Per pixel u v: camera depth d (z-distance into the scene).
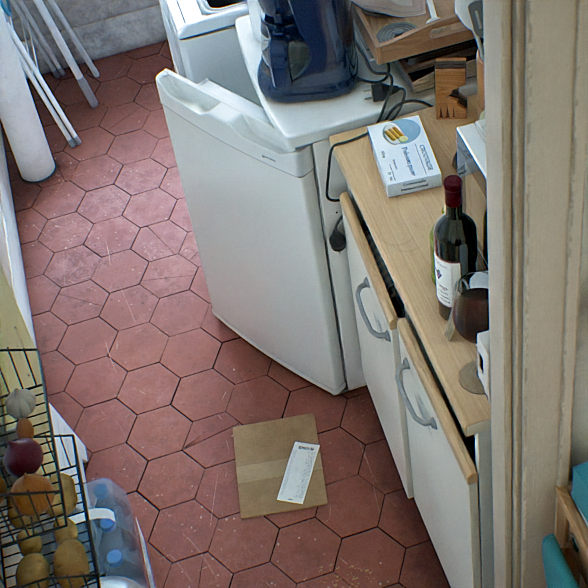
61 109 3.960
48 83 4.324
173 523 2.998
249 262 3.059
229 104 2.771
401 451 2.769
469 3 2.362
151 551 2.951
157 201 3.820
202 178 2.982
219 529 2.969
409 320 2.440
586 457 1.928
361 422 3.136
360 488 2.999
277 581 2.852
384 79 2.678
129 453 3.161
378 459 3.052
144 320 3.479
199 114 2.795
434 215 2.406
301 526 2.946
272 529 2.951
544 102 1.395
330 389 3.180
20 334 2.674
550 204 1.507
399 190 2.450
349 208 2.674
